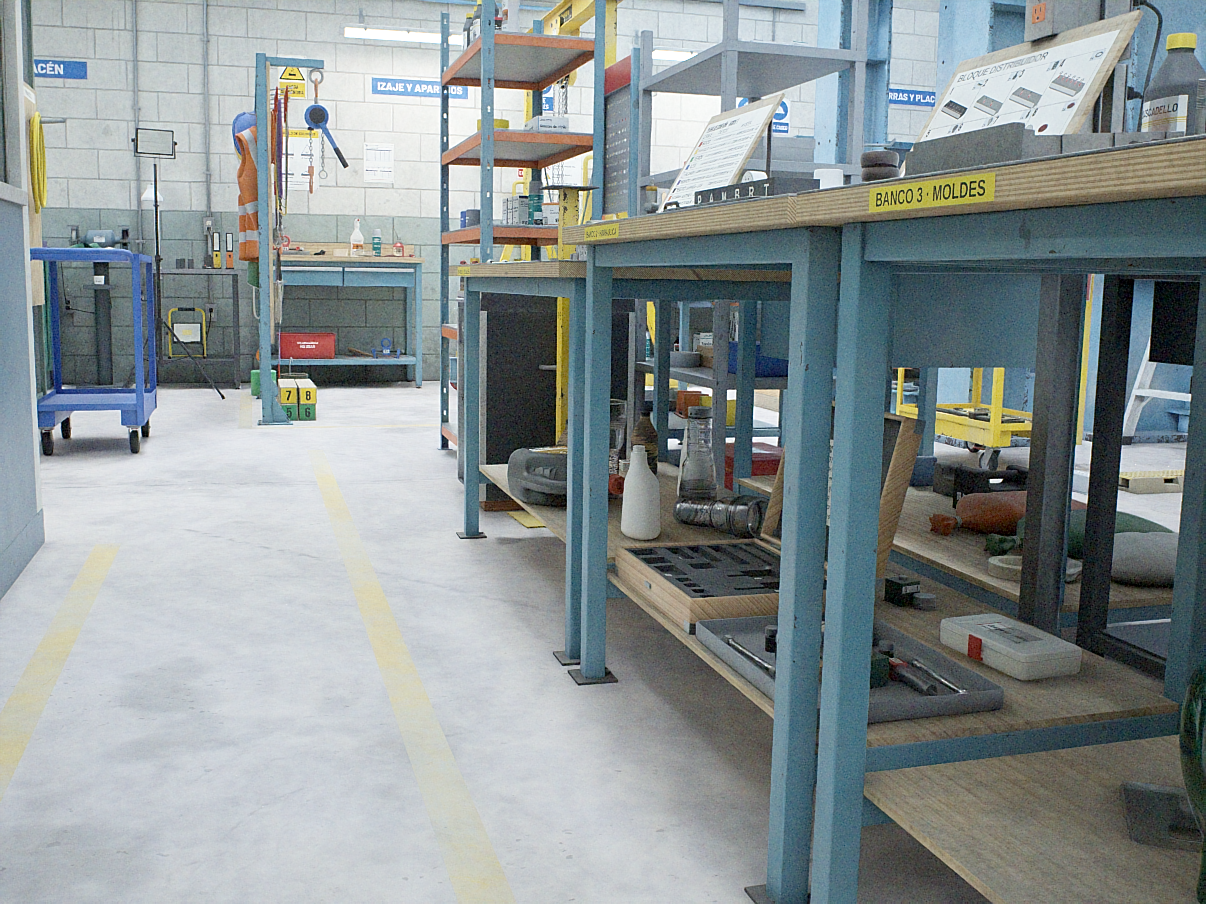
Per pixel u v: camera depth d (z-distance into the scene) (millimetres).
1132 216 844
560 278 2411
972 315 3025
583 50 4481
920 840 1207
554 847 1609
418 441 5591
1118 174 793
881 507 1939
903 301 2963
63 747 1907
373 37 7988
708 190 1868
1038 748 1532
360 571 3103
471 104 8657
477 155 5093
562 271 2246
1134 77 5725
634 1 8887
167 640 2483
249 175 6020
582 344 2309
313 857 1565
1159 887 1094
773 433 4534
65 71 7859
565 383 3754
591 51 4441
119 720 2030
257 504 3983
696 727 2057
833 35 6922
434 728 2029
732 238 1551
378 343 8717
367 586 2954
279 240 6380
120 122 8005
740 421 3406
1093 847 1174
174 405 6940
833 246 1341
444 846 1604
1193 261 1347
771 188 1644
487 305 3815
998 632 1774
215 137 8193
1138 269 1334
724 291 2382
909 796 1290
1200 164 723
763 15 9189
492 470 3453
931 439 3594
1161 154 754
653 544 2258
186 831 1629
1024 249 965
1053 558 1997
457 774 1841
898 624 1952
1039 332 1974
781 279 2375
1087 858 1151
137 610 2700
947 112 2051
